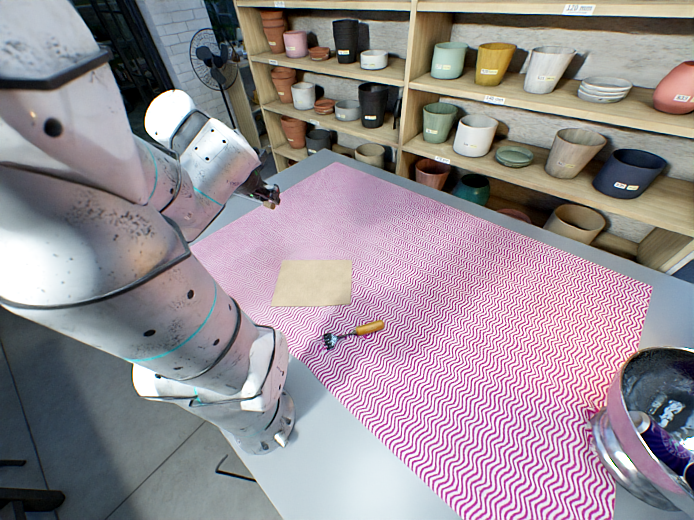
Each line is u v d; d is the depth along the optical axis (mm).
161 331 214
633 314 850
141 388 386
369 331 831
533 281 954
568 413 676
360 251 1095
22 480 1221
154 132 464
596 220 1261
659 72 990
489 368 761
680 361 583
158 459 1249
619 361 757
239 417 489
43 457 1276
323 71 1475
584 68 1103
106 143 144
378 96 1455
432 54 1267
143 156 293
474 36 1265
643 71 1012
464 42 1302
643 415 553
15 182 125
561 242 1075
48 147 119
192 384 305
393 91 1668
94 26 4405
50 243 146
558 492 581
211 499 1144
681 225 933
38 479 1220
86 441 1312
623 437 503
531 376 741
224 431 689
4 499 965
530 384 728
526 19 1126
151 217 188
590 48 1062
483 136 1236
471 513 565
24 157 120
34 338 1710
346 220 1231
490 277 975
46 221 141
